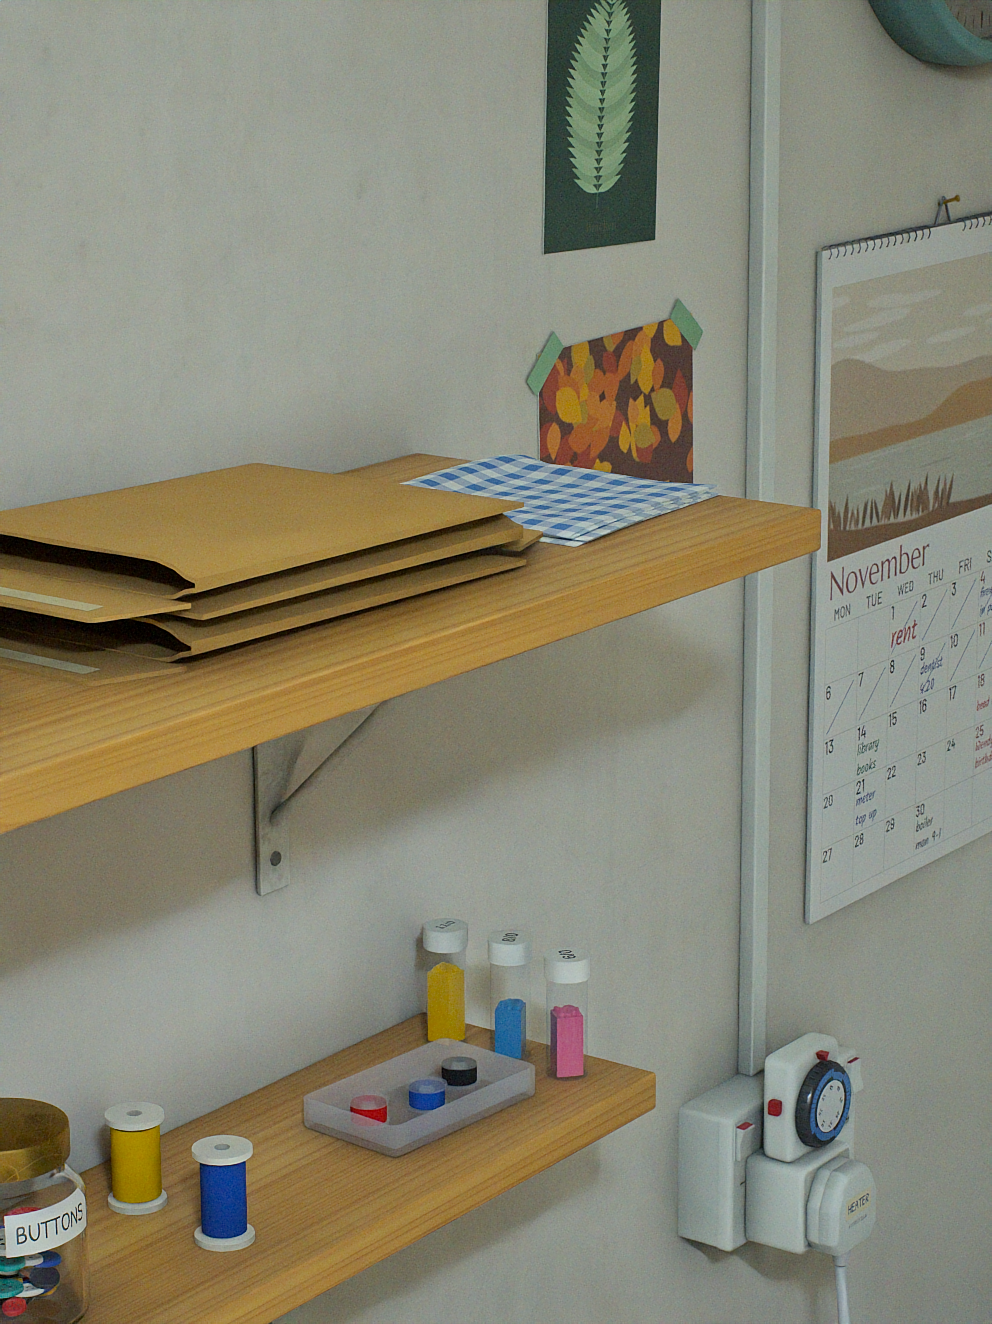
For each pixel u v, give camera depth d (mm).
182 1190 1518
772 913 2026
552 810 1815
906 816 2137
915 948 2185
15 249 1420
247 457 1564
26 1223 1349
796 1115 1939
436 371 1673
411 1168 1541
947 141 2063
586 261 1765
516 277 1717
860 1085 2057
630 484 1561
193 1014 1591
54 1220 1356
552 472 1582
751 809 1972
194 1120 1598
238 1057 1624
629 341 1807
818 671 2018
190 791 1566
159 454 1514
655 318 1827
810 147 1932
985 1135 2311
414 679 1294
